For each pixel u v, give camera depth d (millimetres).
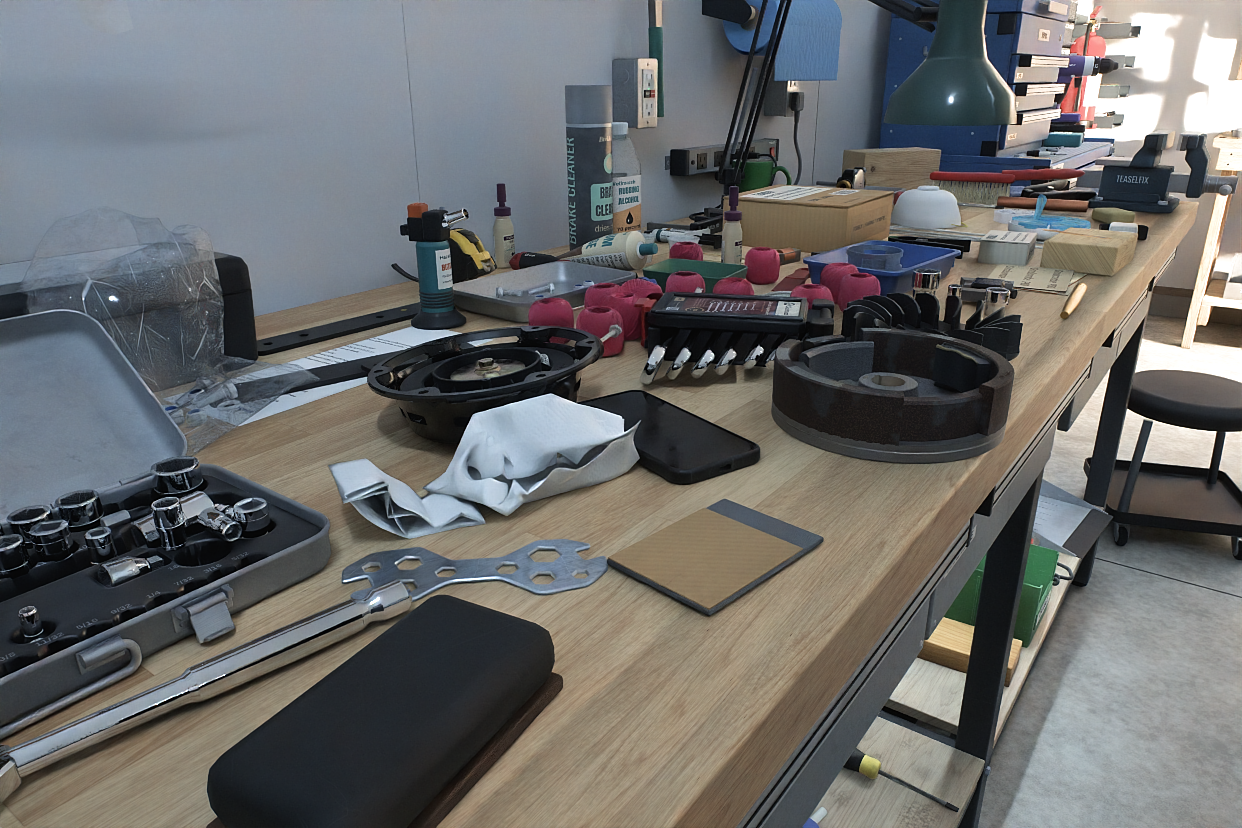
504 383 609
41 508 461
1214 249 3776
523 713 343
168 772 326
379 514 494
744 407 683
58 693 360
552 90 1299
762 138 1846
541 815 305
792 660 386
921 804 1181
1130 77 4219
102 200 831
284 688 370
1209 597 2037
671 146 1580
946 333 785
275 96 950
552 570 453
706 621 414
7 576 424
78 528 466
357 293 1061
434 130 1134
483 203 1233
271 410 683
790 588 440
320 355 819
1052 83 2435
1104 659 1823
